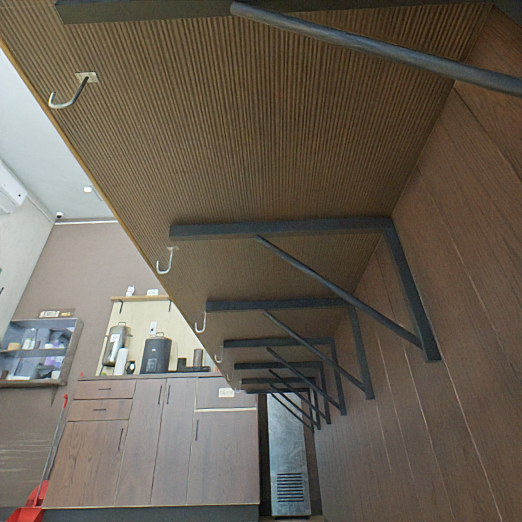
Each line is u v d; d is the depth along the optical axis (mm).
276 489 2910
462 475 514
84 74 460
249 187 662
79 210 5156
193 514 2796
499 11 388
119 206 704
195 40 428
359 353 1016
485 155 425
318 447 2264
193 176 633
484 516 463
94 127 536
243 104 506
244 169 620
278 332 1443
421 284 620
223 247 849
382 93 496
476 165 444
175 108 510
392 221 742
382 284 832
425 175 584
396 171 633
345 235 814
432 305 582
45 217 5071
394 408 792
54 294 4489
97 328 4167
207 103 504
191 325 1343
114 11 369
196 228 754
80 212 5198
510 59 375
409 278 653
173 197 683
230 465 2953
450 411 540
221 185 656
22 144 4067
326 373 1771
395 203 714
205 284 1028
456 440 526
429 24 417
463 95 464
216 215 736
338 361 1434
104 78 468
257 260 909
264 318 1293
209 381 3406
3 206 4134
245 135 555
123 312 4271
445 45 439
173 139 559
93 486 2903
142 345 3997
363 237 824
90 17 373
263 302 1134
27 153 4186
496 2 360
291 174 634
